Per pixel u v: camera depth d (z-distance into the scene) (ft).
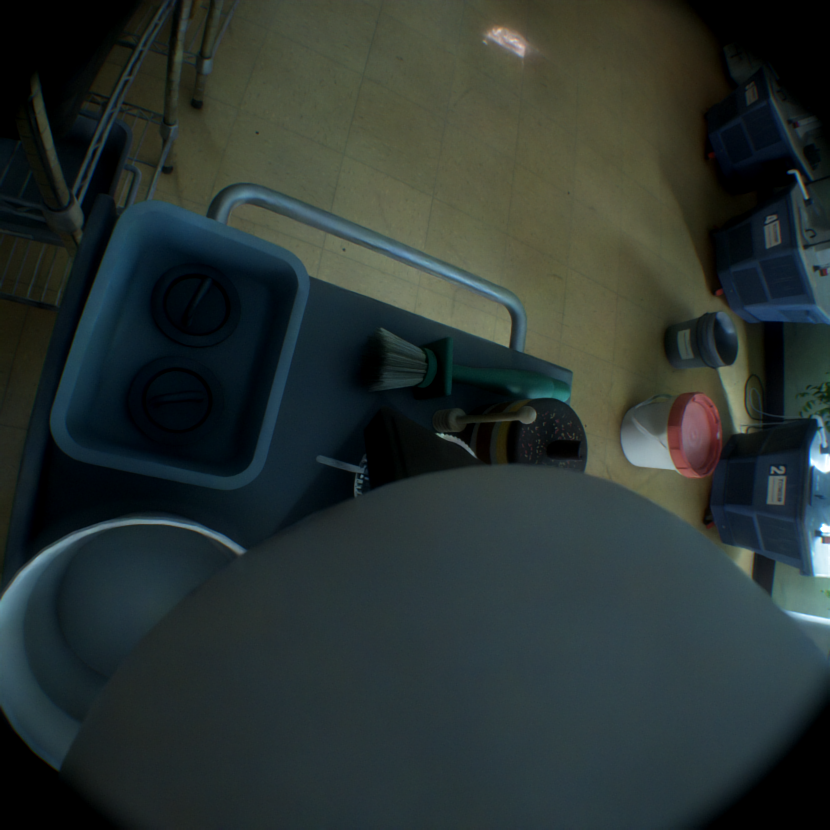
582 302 5.533
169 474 0.813
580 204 5.648
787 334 7.985
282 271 0.975
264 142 3.687
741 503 5.971
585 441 1.212
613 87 6.304
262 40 3.697
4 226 2.050
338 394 1.139
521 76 5.297
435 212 4.515
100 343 0.818
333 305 1.145
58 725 0.588
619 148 6.209
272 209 1.122
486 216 4.844
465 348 1.343
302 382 1.096
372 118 4.215
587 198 5.730
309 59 3.916
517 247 5.042
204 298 0.946
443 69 4.688
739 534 6.191
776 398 7.986
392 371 1.077
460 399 1.324
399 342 1.076
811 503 5.102
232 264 0.978
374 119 4.225
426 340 1.277
